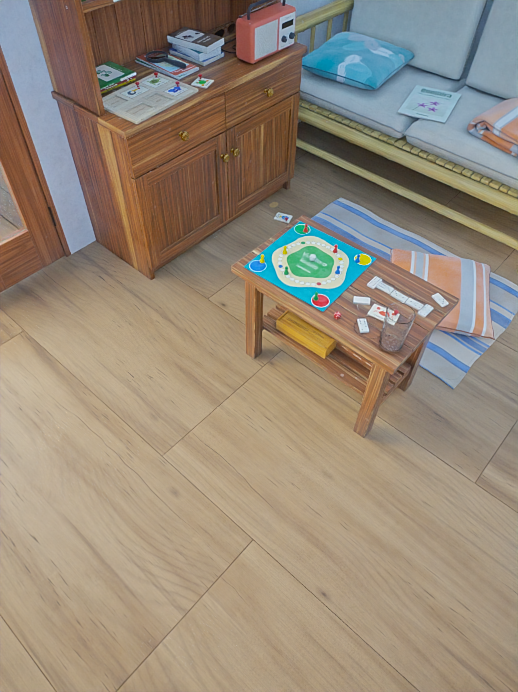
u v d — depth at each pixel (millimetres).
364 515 1593
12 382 1887
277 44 2051
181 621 1401
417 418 1814
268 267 1640
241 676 1324
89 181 2087
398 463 1705
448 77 2502
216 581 1467
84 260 2306
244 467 1688
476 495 1639
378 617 1414
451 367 1952
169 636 1378
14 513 1582
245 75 1966
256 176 2385
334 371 1750
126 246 2202
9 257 2102
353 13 2651
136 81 1896
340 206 2576
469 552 1527
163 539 1539
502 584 1472
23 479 1652
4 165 1885
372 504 1615
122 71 1902
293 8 2019
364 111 2397
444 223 2509
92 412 1811
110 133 1773
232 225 2477
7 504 1599
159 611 1416
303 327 1813
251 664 1341
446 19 2380
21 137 1878
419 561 1509
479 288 2064
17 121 1837
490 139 2149
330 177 2743
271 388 1886
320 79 2521
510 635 1391
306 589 1457
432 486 1656
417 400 1862
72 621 1398
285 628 1394
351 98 2416
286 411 1825
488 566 1503
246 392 1873
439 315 1523
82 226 2296
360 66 2362
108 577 1470
